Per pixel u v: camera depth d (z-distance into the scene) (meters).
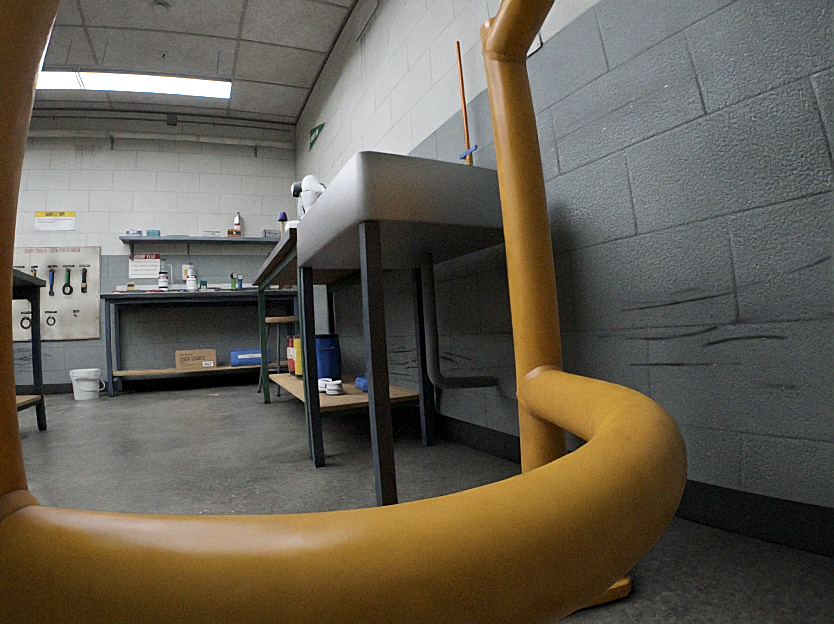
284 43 3.069
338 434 1.861
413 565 0.150
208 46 2.933
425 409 1.612
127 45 2.681
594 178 1.028
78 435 1.735
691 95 0.772
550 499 0.187
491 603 0.147
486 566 0.154
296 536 0.158
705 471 0.769
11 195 0.176
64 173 3.298
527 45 0.667
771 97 0.625
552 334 0.669
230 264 4.067
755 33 0.627
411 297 1.972
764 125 0.646
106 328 3.082
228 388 3.593
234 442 1.732
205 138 3.907
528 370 0.670
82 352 3.302
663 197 0.859
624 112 0.929
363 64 2.528
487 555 0.157
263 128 4.303
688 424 0.814
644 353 0.916
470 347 1.551
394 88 2.108
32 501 0.166
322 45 3.164
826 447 0.561
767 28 0.604
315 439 1.398
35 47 0.178
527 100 0.700
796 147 0.599
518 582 0.153
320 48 3.201
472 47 1.475
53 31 2.270
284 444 1.703
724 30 0.682
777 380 0.650
